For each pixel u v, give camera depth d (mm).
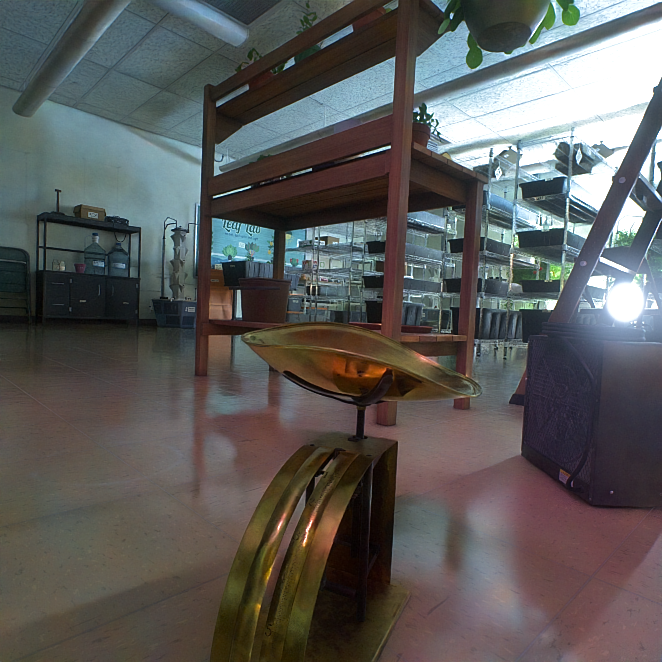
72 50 4101
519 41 1261
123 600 510
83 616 481
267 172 1811
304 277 8812
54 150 6180
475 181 1637
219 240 7963
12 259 5901
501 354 4558
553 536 712
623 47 4351
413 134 1526
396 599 526
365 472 478
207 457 1008
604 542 700
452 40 4367
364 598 484
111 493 794
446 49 4518
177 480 867
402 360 636
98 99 6002
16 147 5887
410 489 878
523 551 661
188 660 428
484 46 1291
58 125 6192
